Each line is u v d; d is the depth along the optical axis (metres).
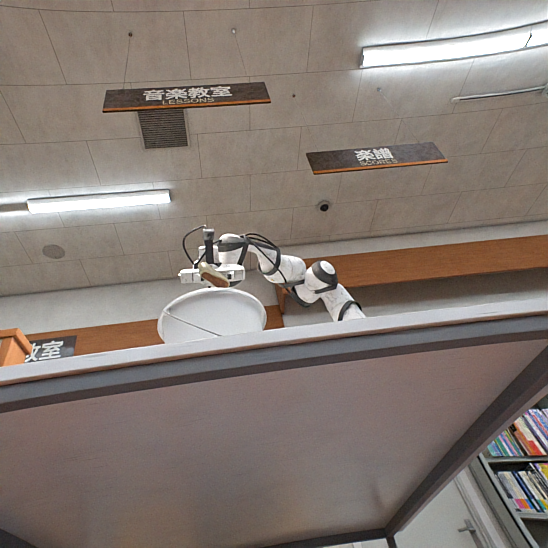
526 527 3.247
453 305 4.585
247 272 4.903
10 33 2.890
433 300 4.630
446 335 0.723
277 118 3.562
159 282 4.797
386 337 0.722
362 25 3.131
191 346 0.703
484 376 0.918
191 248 4.532
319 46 3.189
